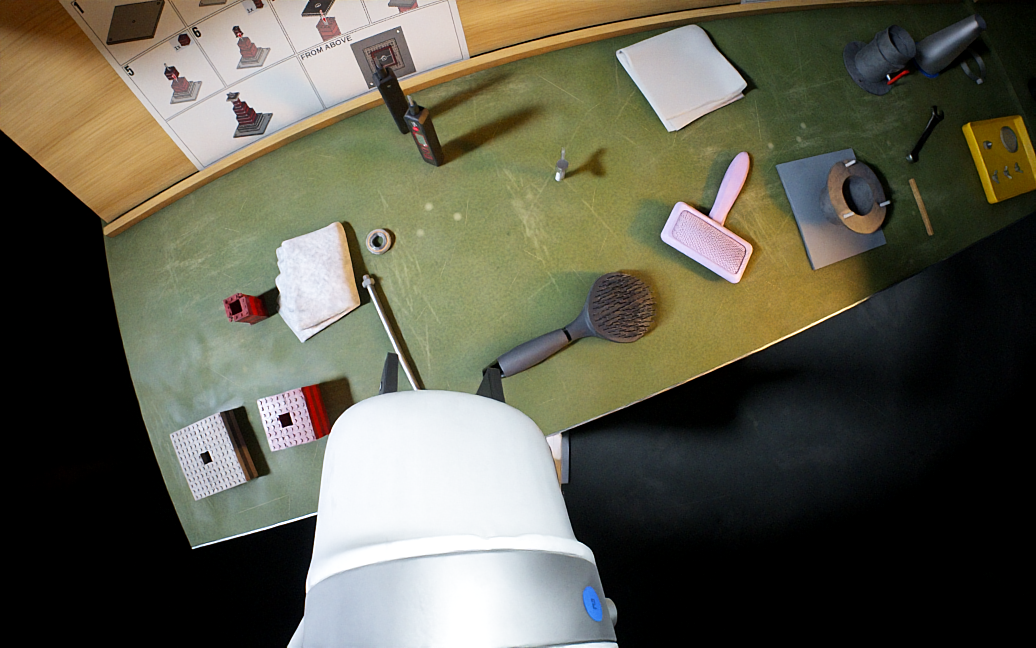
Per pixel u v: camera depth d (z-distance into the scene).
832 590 1.413
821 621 1.407
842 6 0.569
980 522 1.468
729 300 0.539
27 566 1.220
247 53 0.410
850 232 0.549
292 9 0.392
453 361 0.518
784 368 1.428
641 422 1.394
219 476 0.466
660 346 0.532
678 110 0.535
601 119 0.539
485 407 0.127
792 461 1.419
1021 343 1.513
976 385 1.485
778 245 0.546
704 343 0.535
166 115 0.420
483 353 0.520
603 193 0.535
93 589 1.244
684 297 0.536
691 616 1.380
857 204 0.535
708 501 1.397
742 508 1.403
